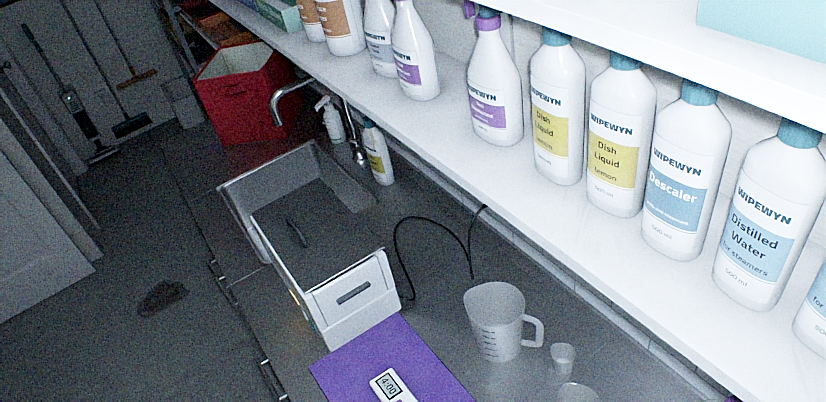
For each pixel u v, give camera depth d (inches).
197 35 123.73
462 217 56.40
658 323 21.48
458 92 37.97
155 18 150.15
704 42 14.45
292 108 77.86
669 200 21.96
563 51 24.18
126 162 151.95
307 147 74.07
